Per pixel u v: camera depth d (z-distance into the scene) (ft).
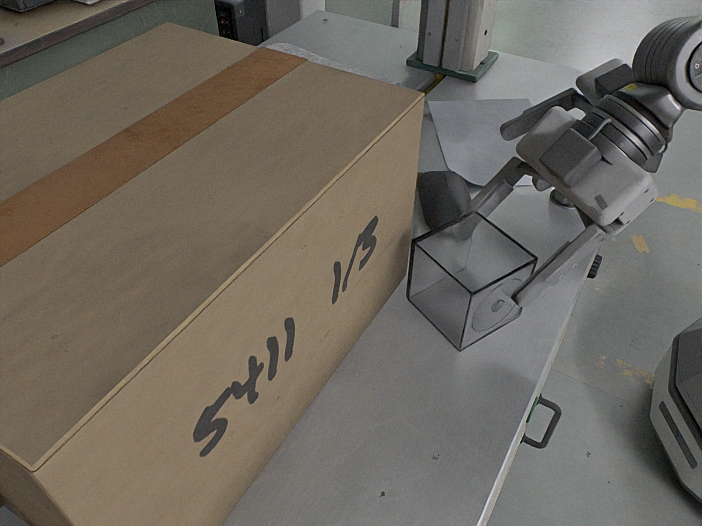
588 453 4.133
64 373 0.850
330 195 1.205
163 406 0.957
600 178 1.527
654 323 5.001
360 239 1.457
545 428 4.275
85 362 0.864
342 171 1.222
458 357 1.675
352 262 1.462
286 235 1.102
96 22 3.560
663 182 6.474
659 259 5.577
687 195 6.302
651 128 1.492
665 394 3.925
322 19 3.481
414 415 1.538
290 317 1.250
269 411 1.338
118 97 1.448
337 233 1.312
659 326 4.977
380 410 1.549
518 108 2.702
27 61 3.378
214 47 1.660
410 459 1.448
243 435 1.264
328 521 1.339
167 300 0.954
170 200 1.147
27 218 1.105
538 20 9.795
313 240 1.212
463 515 1.349
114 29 3.802
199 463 1.137
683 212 6.092
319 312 1.383
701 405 3.634
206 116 1.380
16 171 1.218
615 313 5.083
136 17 3.916
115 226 1.090
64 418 0.797
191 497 1.161
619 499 3.897
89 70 1.554
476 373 1.635
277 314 1.191
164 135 1.319
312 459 1.448
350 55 3.124
